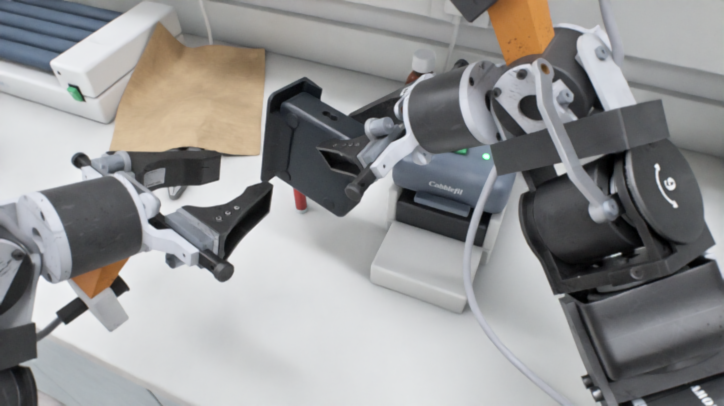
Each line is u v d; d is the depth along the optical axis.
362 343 0.518
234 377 0.494
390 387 0.485
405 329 0.528
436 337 0.521
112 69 0.747
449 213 0.552
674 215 0.246
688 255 0.248
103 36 0.764
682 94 0.675
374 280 0.561
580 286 0.282
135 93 0.799
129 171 0.353
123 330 0.531
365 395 0.480
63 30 0.815
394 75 0.836
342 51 0.845
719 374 0.263
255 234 0.619
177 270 0.584
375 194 0.663
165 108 0.782
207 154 0.403
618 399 0.266
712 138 0.688
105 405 0.923
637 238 0.264
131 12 0.817
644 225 0.244
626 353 0.250
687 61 0.605
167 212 0.646
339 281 0.570
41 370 0.962
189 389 0.486
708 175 0.680
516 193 0.661
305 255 0.596
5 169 0.708
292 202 0.655
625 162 0.252
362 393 0.482
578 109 0.273
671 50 0.604
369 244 0.606
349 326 0.531
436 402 0.475
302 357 0.508
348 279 0.572
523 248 0.599
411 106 0.344
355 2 0.738
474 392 0.481
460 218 0.547
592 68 0.260
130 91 0.790
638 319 0.251
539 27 0.270
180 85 0.842
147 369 0.501
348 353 0.510
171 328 0.532
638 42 0.613
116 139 0.747
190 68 0.874
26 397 0.259
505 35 0.277
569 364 0.498
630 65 0.685
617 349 0.251
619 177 0.249
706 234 0.263
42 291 0.566
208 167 0.404
